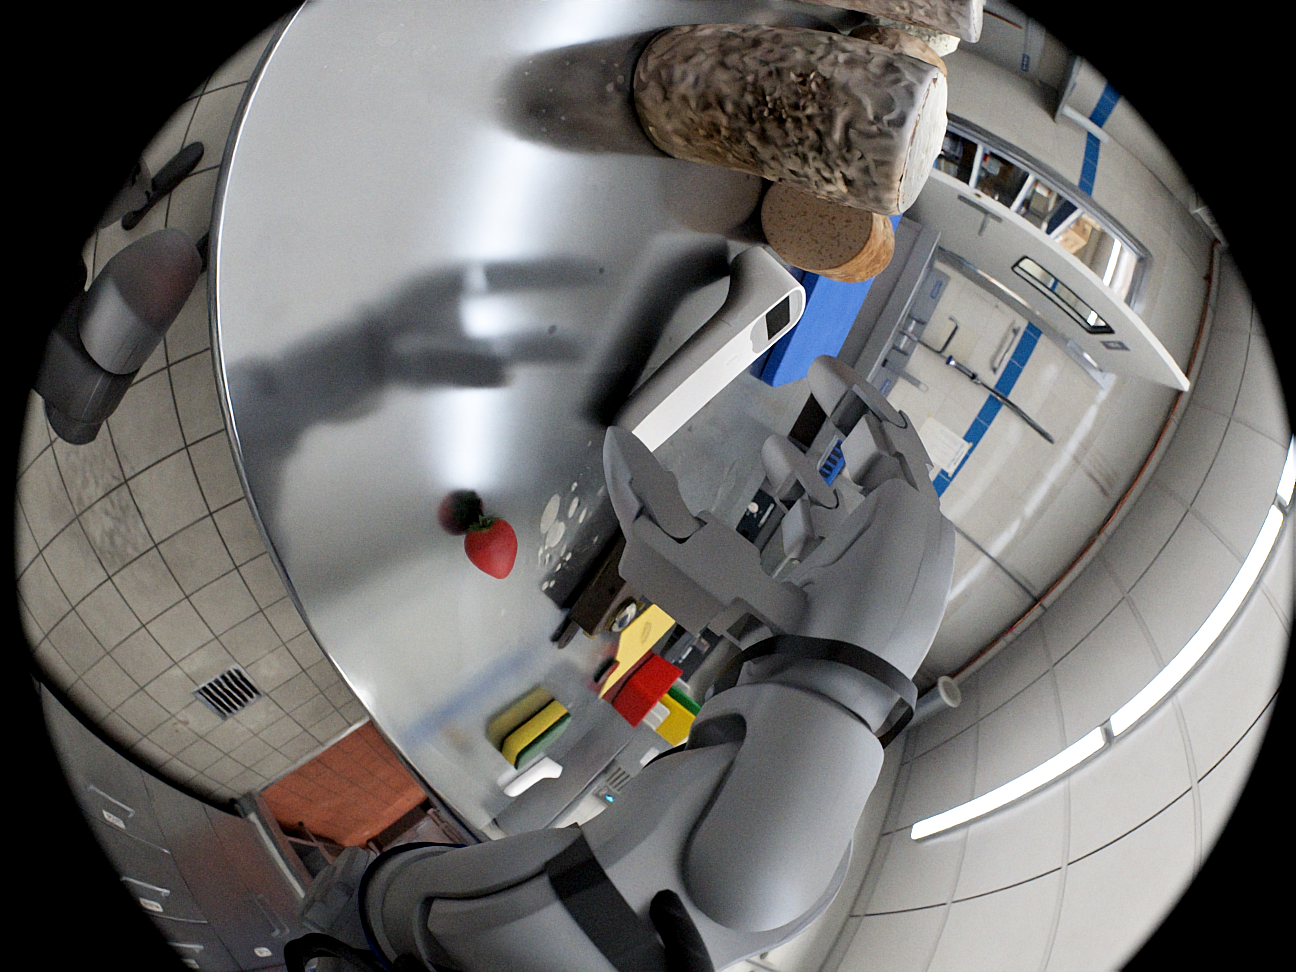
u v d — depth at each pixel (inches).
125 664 11.53
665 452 11.57
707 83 2.43
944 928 28.05
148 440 11.94
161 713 16.71
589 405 7.31
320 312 2.52
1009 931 16.64
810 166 2.98
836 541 4.93
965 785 55.07
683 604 4.67
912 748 85.56
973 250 42.02
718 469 17.24
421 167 2.24
